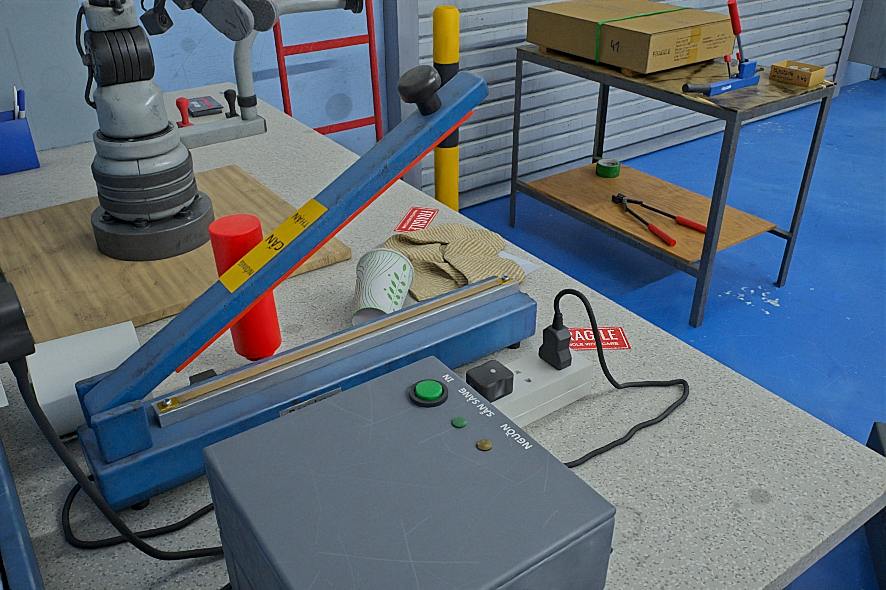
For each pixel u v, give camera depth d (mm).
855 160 3752
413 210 1305
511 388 794
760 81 2358
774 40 4138
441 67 2598
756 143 3978
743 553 669
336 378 796
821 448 784
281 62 2444
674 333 2443
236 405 759
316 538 465
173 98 1909
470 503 489
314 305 1039
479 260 1106
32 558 612
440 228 1203
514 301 927
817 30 4336
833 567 1649
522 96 3269
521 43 3146
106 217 1129
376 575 441
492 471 513
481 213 3256
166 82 2475
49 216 1257
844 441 792
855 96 4693
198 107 1791
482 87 772
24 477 759
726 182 2222
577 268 2825
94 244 1166
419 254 1123
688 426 815
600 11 2625
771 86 2308
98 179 1088
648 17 2527
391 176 753
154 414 742
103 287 1051
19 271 1094
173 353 695
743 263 2845
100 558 671
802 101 2276
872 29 4485
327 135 2893
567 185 2966
